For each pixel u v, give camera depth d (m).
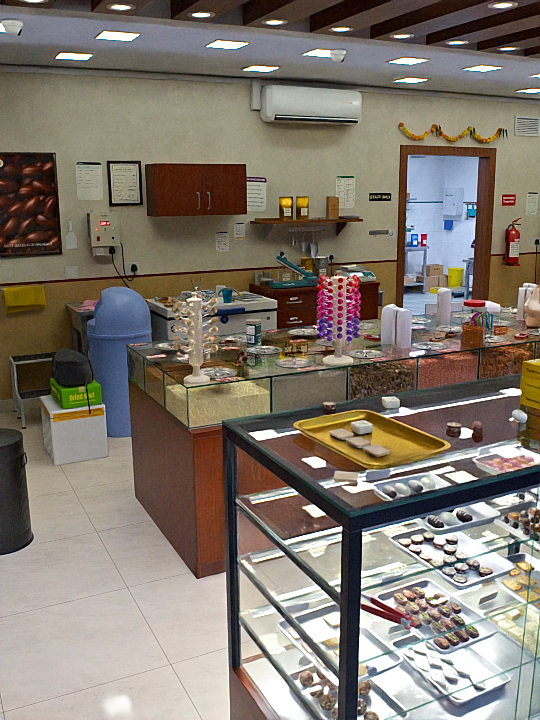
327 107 6.292
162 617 2.970
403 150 6.952
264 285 6.397
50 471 4.541
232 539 1.913
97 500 4.110
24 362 5.531
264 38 4.530
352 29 3.704
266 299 5.982
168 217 6.066
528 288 4.556
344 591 1.369
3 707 2.434
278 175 6.435
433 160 12.389
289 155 6.442
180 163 5.759
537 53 4.371
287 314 6.220
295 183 6.525
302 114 6.200
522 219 7.829
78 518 3.883
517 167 7.649
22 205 5.520
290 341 3.999
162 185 5.712
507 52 4.337
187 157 6.032
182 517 3.359
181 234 6.147
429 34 4.098
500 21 3.601
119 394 5.087
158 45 4.710
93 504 4.058
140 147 5.840
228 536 1.909
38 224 5.602
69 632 2.866
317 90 6.224
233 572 1.936
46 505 4.045
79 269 5.824
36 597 3.117
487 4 3.200
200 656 2.716
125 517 3.894
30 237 5.595
